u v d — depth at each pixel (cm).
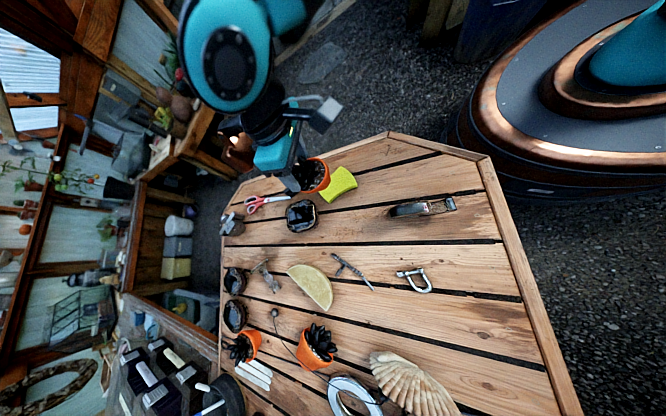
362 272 37.2
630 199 55.9
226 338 59.3
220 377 54.3
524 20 66.8
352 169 42.0
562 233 62.3
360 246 38.3
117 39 115.5
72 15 90.4
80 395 105.6
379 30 116.5
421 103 94.9
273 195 56.8
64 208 163.0
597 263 57.5
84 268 164.4
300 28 154.3
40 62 104.3
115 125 165.2
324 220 44.4
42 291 145.6
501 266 25.9
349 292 38.2
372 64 115.8
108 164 196.8
